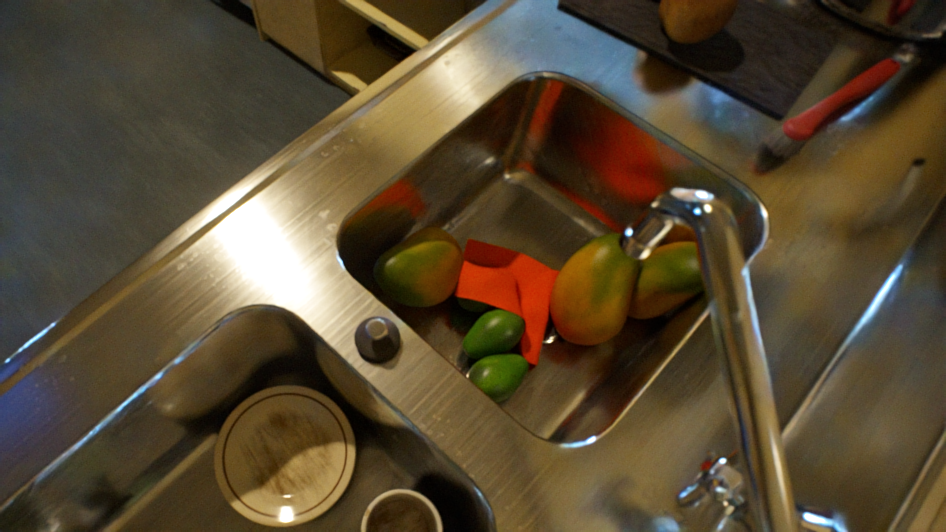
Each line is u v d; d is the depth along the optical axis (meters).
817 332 0.469
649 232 0.286
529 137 0.694
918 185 0.529
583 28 0.630
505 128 0.666
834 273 0.492
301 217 0.533
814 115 0.518
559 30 0.629
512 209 0.738
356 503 0.592
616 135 0.607
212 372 0.542
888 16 0.587
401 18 1.417
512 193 0.747
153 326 0.491
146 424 0.514
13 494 0.437
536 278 0.692
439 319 0.676
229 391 0.598
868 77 0.561
